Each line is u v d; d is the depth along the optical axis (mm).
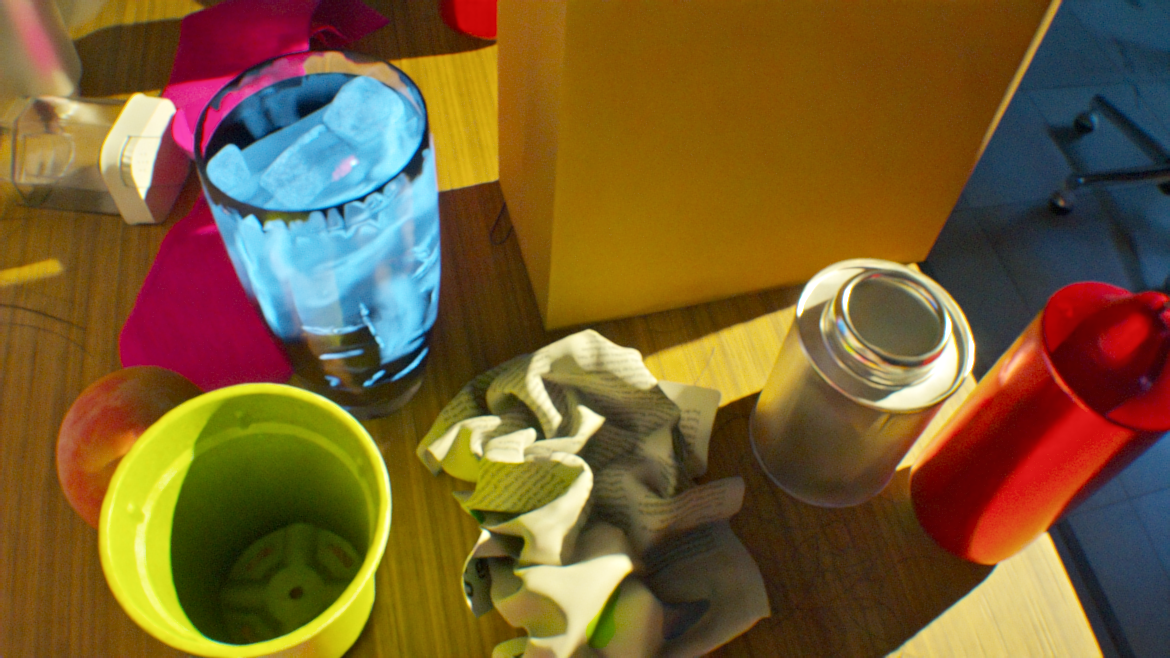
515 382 371
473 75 532
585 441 364
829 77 334
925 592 366
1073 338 283
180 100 508
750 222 399
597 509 379
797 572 371
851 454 349
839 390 323
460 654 348
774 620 359
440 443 364
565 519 337
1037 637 356
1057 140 1817
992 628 358
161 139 444
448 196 478
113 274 443
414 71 533
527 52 352
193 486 324
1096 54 1999
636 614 335
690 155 352
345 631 319
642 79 313
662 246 397
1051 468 299
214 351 417
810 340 337
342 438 313
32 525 367
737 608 349
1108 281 1607
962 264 1614
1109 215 1703
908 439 343
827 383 325
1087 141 1822
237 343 420
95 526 334
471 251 458
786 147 362
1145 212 1714
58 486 378
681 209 379
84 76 526
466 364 421
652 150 344
